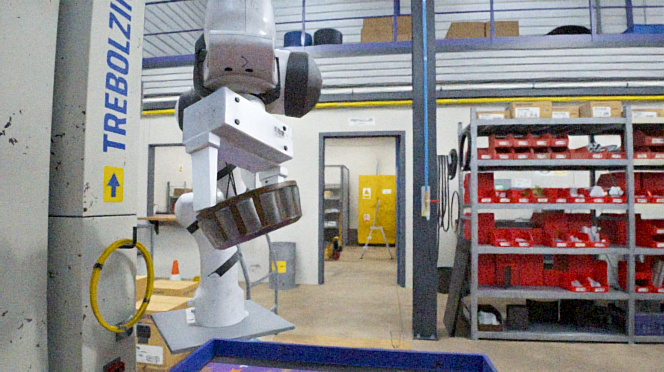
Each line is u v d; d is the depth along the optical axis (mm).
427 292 3157
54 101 960
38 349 877
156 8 8542
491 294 3082
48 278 945
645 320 2898
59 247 942
